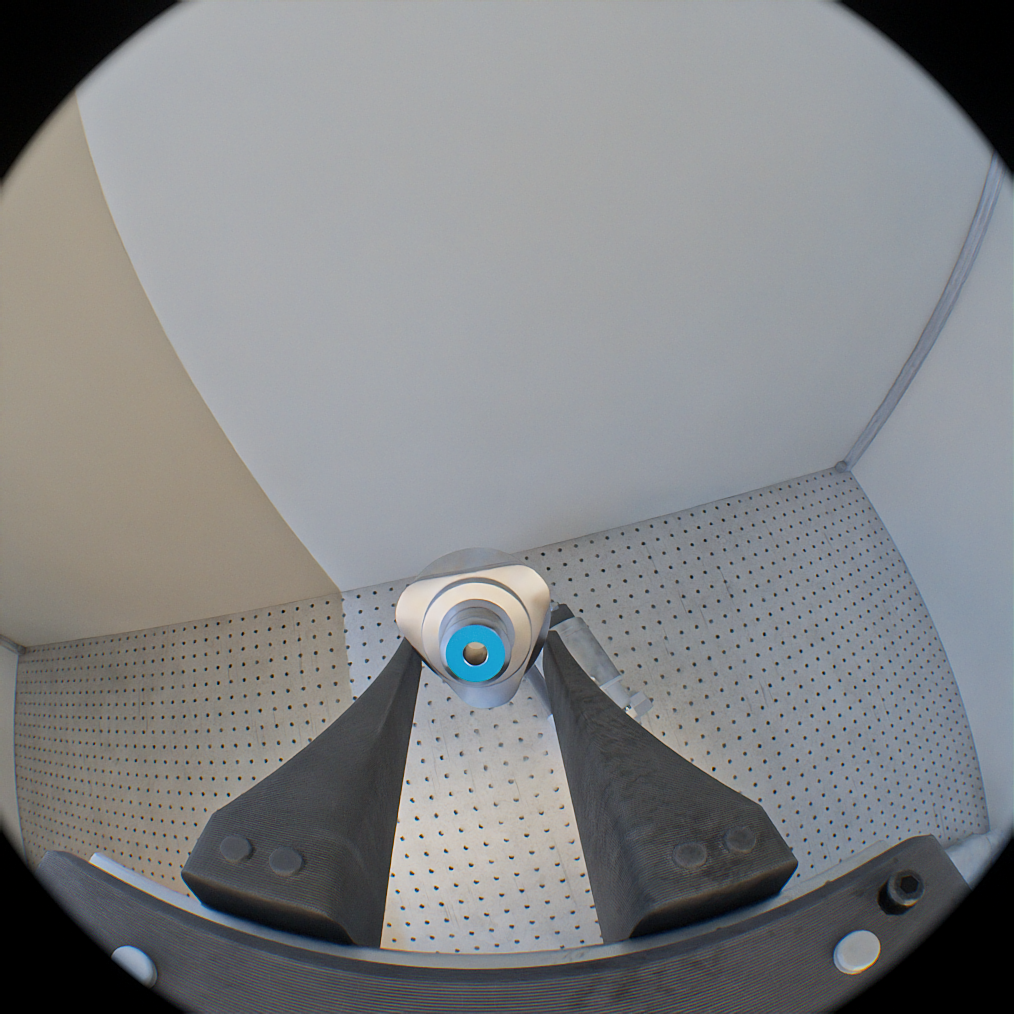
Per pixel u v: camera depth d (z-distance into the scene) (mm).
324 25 122
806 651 552
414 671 104
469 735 520
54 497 312
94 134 106
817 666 537
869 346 463
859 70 146
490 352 365
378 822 55
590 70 181
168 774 452
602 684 398
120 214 163
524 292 324
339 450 409
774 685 530
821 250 324
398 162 216
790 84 178
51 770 395
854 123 197
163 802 424
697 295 357
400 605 91
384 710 75
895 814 373
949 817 330
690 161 245
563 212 272
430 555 610
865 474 697
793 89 182
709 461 598
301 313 285
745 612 597
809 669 536
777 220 294
